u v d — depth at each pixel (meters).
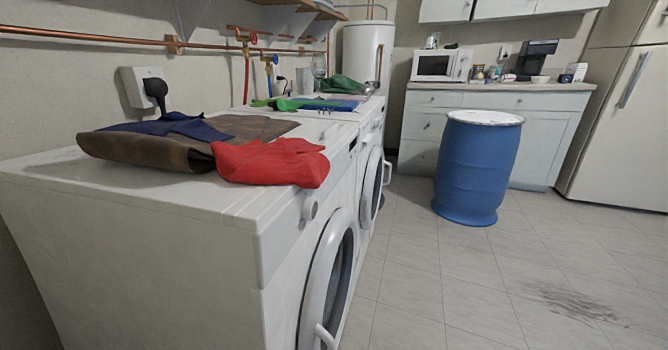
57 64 0.736
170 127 0.721
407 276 1.520
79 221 0.534
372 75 2.543
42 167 0.564
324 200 0.687
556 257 1.707
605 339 1.263
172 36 0.971
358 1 2.869
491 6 2.304
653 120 1.983
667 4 1.797
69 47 0.754
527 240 1.844
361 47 2.470
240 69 1.375
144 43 0.868
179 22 1.026
